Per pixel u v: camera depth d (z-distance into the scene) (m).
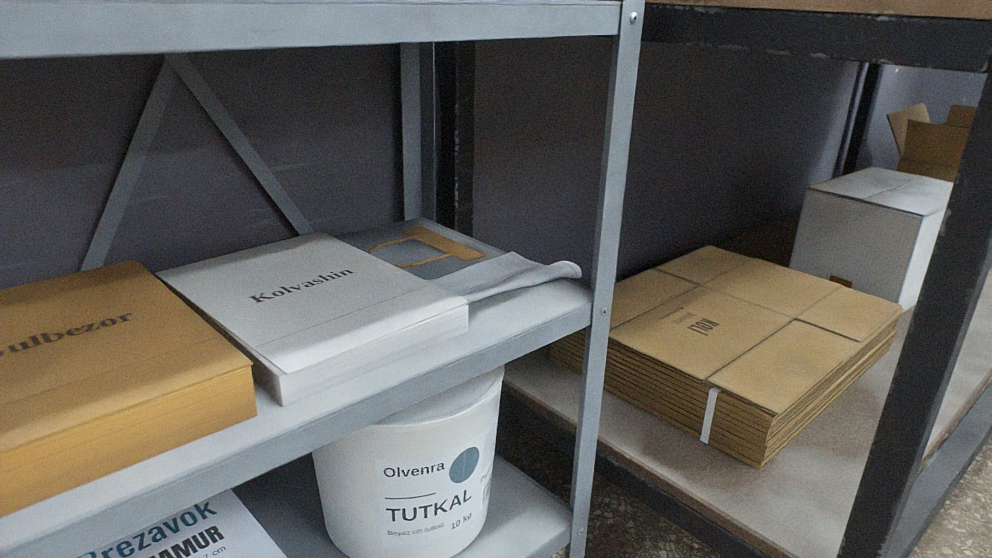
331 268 0.801
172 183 0.840
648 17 0.746
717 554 1.104
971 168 0.558
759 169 1.925
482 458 0.872
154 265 0.857
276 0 0.448
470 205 1.116
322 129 0.955
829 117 2.144
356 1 0.486
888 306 1.213
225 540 0.785
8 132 0.710
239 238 0.923
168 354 0.574
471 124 1.062
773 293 1.247
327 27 0.478
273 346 0.627
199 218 0.877
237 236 0.920
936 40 0.553
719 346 1.056
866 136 2.253
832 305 1.209
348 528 0.869
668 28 0.731
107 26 0.387
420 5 0.524
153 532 0.793
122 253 0.826
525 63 1.180
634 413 1.052
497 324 0.756
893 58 0.579
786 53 0.645
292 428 0.571
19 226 0.743
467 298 0.795
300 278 0.771
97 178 0.781
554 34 0.631
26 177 0.733
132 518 0.496
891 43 0.578
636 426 1.021
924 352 0.621
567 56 1.246
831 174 2.308
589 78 1.306
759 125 1.841
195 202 0.867
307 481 1.034
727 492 0.892
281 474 1.047
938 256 0.593
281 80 0.892
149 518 0.505
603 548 1.109
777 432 0.938
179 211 0.856
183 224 0.865
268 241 0.954
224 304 0.705
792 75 1.879
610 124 0.770
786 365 1.010
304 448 0.586
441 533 0.869
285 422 0.578
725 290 1.255
